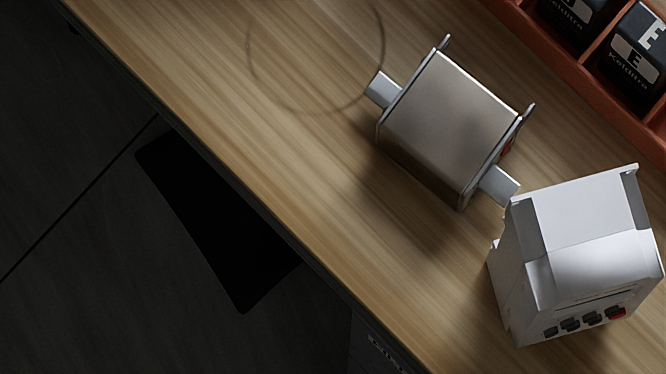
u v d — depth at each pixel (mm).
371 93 717
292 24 743
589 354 701
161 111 747
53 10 1711
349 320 1620
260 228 1581
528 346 702
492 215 718
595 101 719
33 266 1637
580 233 614
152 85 735
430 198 720
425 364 701
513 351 702
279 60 738
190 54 739
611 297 640
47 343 1616
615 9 739
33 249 1642
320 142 727
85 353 1613
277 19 743
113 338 1617
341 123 730
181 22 743
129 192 1657
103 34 742
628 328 704
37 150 1670
